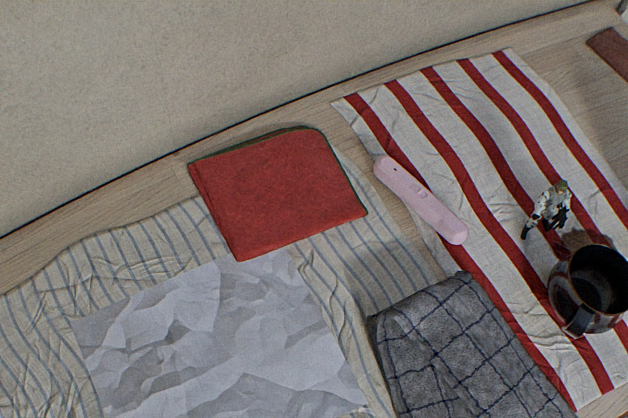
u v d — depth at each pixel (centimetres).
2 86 52.0
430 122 75.7
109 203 72.3
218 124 74.0
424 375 65.3
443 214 69.3
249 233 70.3
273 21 61.8
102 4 49.4
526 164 74.5
